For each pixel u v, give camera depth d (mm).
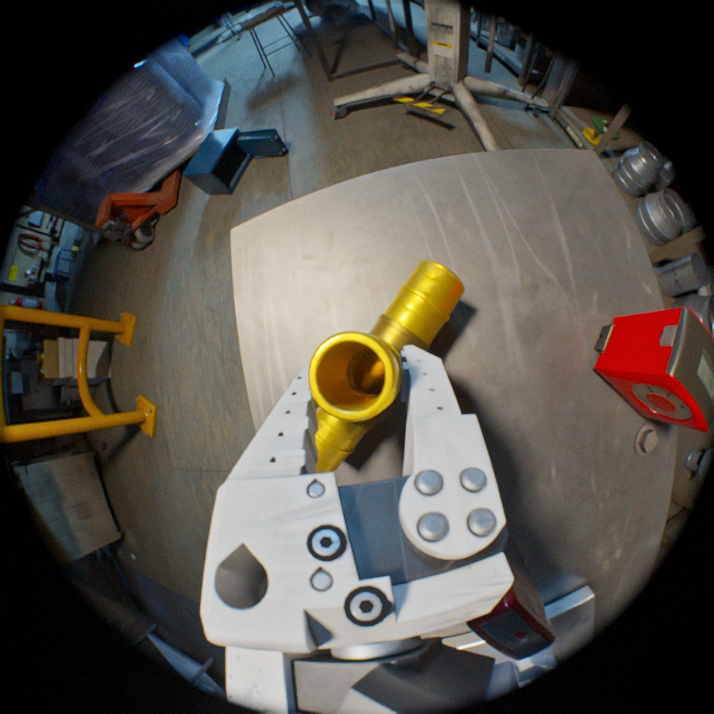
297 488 52
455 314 151
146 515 1418
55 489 1027
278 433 75
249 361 182
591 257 128
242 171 1241
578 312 131
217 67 1581
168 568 1381
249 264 186
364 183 167
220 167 1282
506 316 143
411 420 69
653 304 112
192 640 1387
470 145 960
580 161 126
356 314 165
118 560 1665
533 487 134
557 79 629
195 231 1322
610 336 116
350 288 166
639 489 108
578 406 129
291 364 174
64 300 1984
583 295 130
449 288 120
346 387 114
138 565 1529
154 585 1469
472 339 148
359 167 1086
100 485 1497
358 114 1103
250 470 62
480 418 145
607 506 116
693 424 61
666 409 78
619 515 112
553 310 136
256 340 181
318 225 174
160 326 1358
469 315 149
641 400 98
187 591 1335
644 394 90
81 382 1082
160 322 1360
